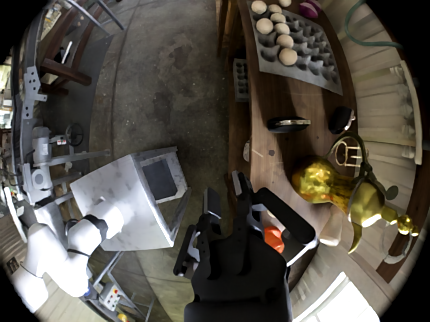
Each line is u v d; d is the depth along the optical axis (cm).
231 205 98.6
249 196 11.1
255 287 5.8
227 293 6.5
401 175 10.5
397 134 11.0
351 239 28.1
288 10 20.4
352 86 25.0
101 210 41.0
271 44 23.1
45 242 13.4
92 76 100.2
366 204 9.9
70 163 118.0
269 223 33.5
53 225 42.2
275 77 26.6
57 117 107.5
